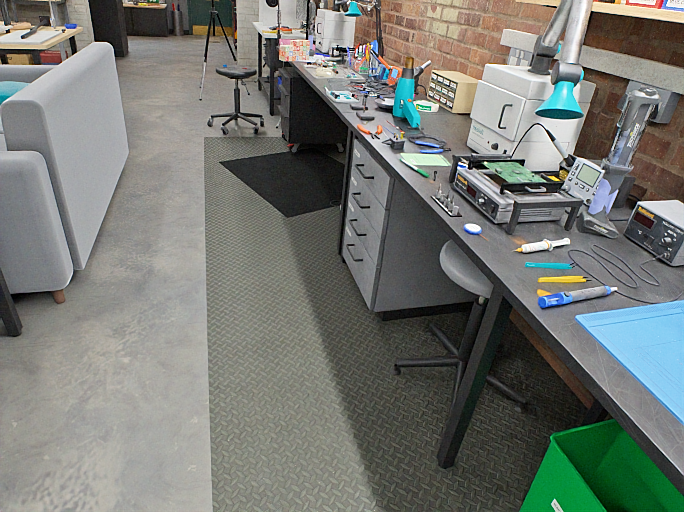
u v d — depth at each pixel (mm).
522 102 1288
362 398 1523
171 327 1738
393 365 1670
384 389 1566
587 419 1453
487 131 1482
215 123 4076
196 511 1151
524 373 1690
